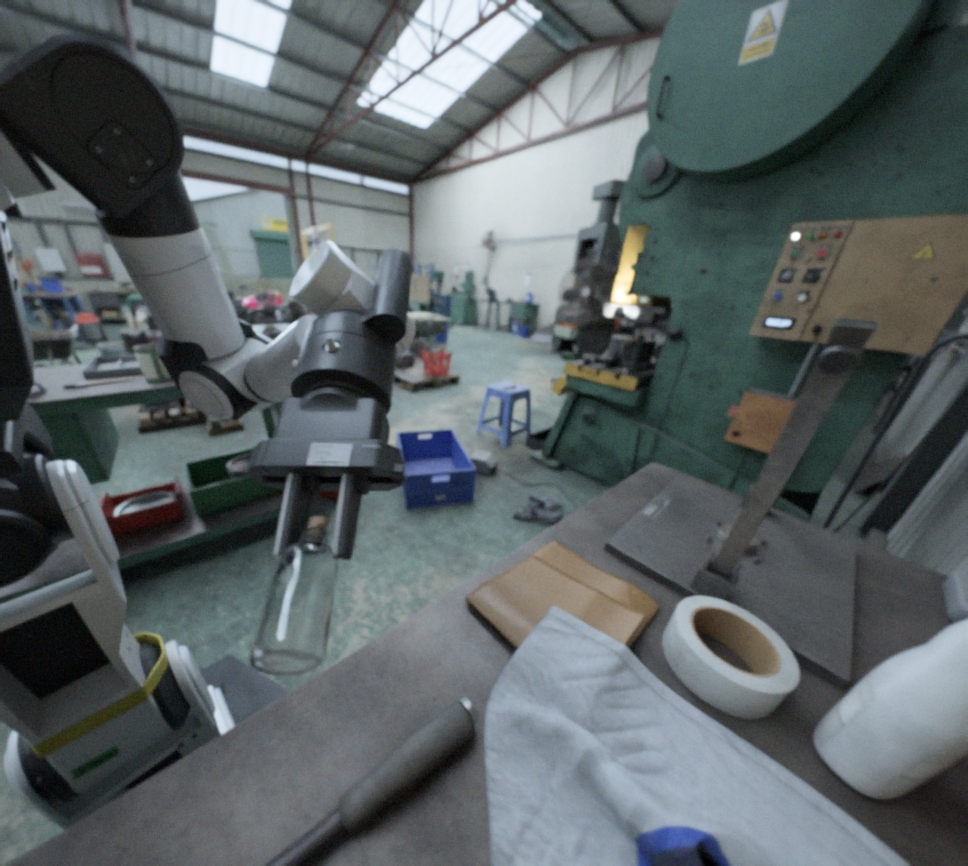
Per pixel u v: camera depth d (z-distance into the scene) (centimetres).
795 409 28.6
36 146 25.0
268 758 28.1
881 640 40.1
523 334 888.8
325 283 29.9
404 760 26.3
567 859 23.4
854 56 98.9
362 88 748.6
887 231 105.6
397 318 28.9
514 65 723.0
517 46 674.4
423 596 142.5
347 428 25.9
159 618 127.4
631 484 71.6
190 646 118.4
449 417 336.0
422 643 38.0
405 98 800.1
